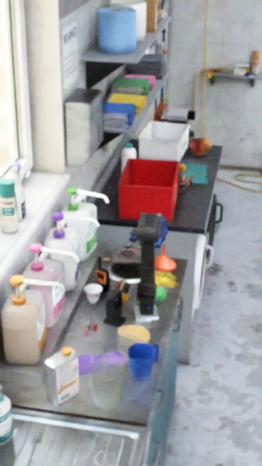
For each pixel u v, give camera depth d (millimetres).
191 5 6212
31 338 2464
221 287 4813
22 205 2787
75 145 3227
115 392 2470
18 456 2194
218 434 3531
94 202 3896
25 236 2702
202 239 4035
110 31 3391
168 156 4449
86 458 2193
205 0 6169
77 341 2742
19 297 2430
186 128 4696
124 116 3492
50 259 2756
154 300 2860
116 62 3451
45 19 2951
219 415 3658
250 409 3700
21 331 2449
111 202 3916
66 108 3153
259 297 4700
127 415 2363
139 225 2741
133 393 2466
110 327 2829
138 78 4069
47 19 2949
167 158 4457
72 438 2272
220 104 6571
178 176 3939
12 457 2192
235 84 6457
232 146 6735
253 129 6617
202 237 4060
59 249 2880
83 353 2672
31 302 2462
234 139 6699
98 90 3324
